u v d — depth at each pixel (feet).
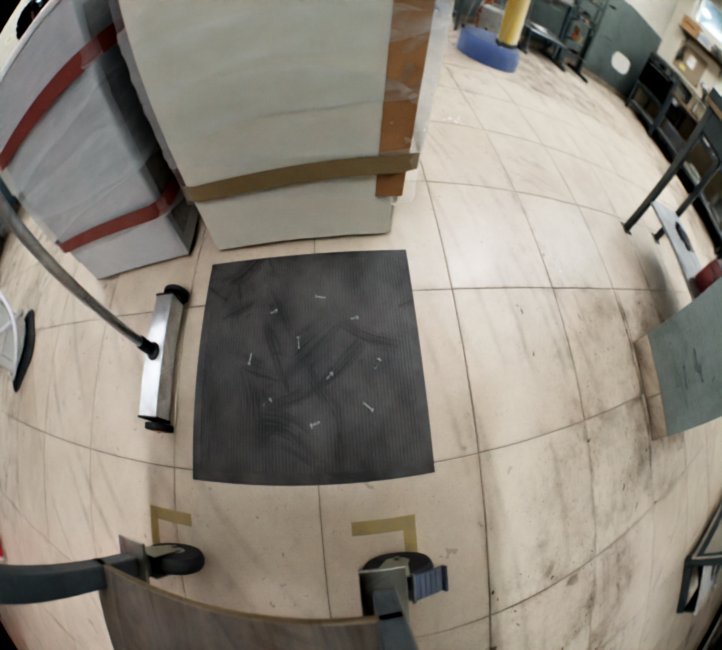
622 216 3.518
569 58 7.656
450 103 3.950
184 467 1.813
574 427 2.158
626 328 2.630
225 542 1.649
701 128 1.203
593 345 2.493
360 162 1.883
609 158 4.350
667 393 1.932
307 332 2.304
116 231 1.801
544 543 1.771
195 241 2.584
